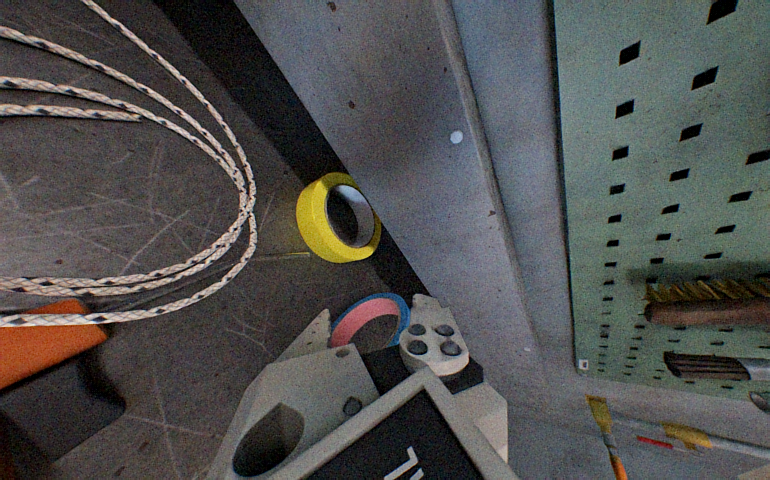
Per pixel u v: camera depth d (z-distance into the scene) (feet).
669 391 1.374
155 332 0.382
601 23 0.436
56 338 0.259
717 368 0.764
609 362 1.260
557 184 0.735
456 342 0.199
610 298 1.005
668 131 0.512
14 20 0.322
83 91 0.356
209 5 0.567
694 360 0.800
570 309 1.139
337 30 0.345
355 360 0.194
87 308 0.288
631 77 0.473
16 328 0.243
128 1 0.434
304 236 0.664
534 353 0.870
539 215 0.835
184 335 0.412
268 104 0.661
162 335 0.388
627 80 0.478
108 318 0.283
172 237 0.424
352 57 0.364
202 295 0.383
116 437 0.329
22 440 0.272
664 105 0.485
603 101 0.513
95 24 0.391
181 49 0.496
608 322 1.030
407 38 0.323
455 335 0.212
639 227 0.684
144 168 0.409
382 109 0.407
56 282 0.301
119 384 0.340
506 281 0.626
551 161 0.693
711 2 0.381
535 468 2.565
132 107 0.401
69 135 0.345
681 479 2.061
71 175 0.339
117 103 0.387
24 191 0.304
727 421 1.393
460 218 0.523
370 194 0.566
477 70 0.598
